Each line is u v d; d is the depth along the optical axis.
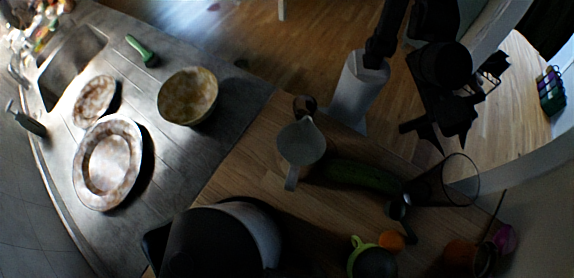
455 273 0.291
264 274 0.171
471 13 1.066
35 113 0.490
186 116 0.479
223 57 1.724
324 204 0.400
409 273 0.331
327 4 2.012
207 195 0.411
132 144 0.438
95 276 0.290
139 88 0.525
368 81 0.640
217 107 0.493
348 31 1.834
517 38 2.012
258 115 0.482
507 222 0.354
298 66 1.663
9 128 0.333
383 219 0.382
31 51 0.711
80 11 0.779
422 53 0.263
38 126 0.443
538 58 1.872
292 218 0.391
